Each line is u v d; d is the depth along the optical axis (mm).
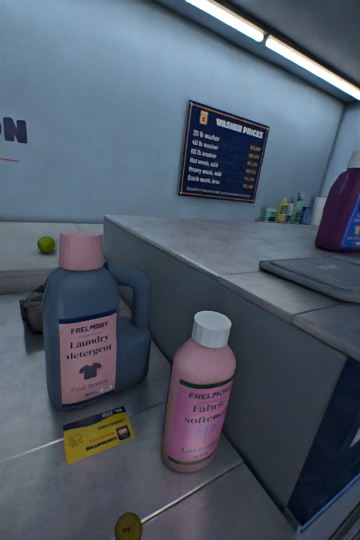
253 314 291
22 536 217
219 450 313
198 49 1521
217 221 1079
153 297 542
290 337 249
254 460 303
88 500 249
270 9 1295
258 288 306
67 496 250
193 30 1471
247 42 1593
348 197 591
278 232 926
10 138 1227
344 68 1761
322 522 298
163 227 726
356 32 1378
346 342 204
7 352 443
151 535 228
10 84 1163
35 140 1280
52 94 1251
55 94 1257
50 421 326
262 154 2015
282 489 268
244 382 310
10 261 722
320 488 229
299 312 251
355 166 592
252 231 867
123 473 276
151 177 1647
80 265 292
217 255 454
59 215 1453
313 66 1701
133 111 1460
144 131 1528
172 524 238
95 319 308
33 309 476
